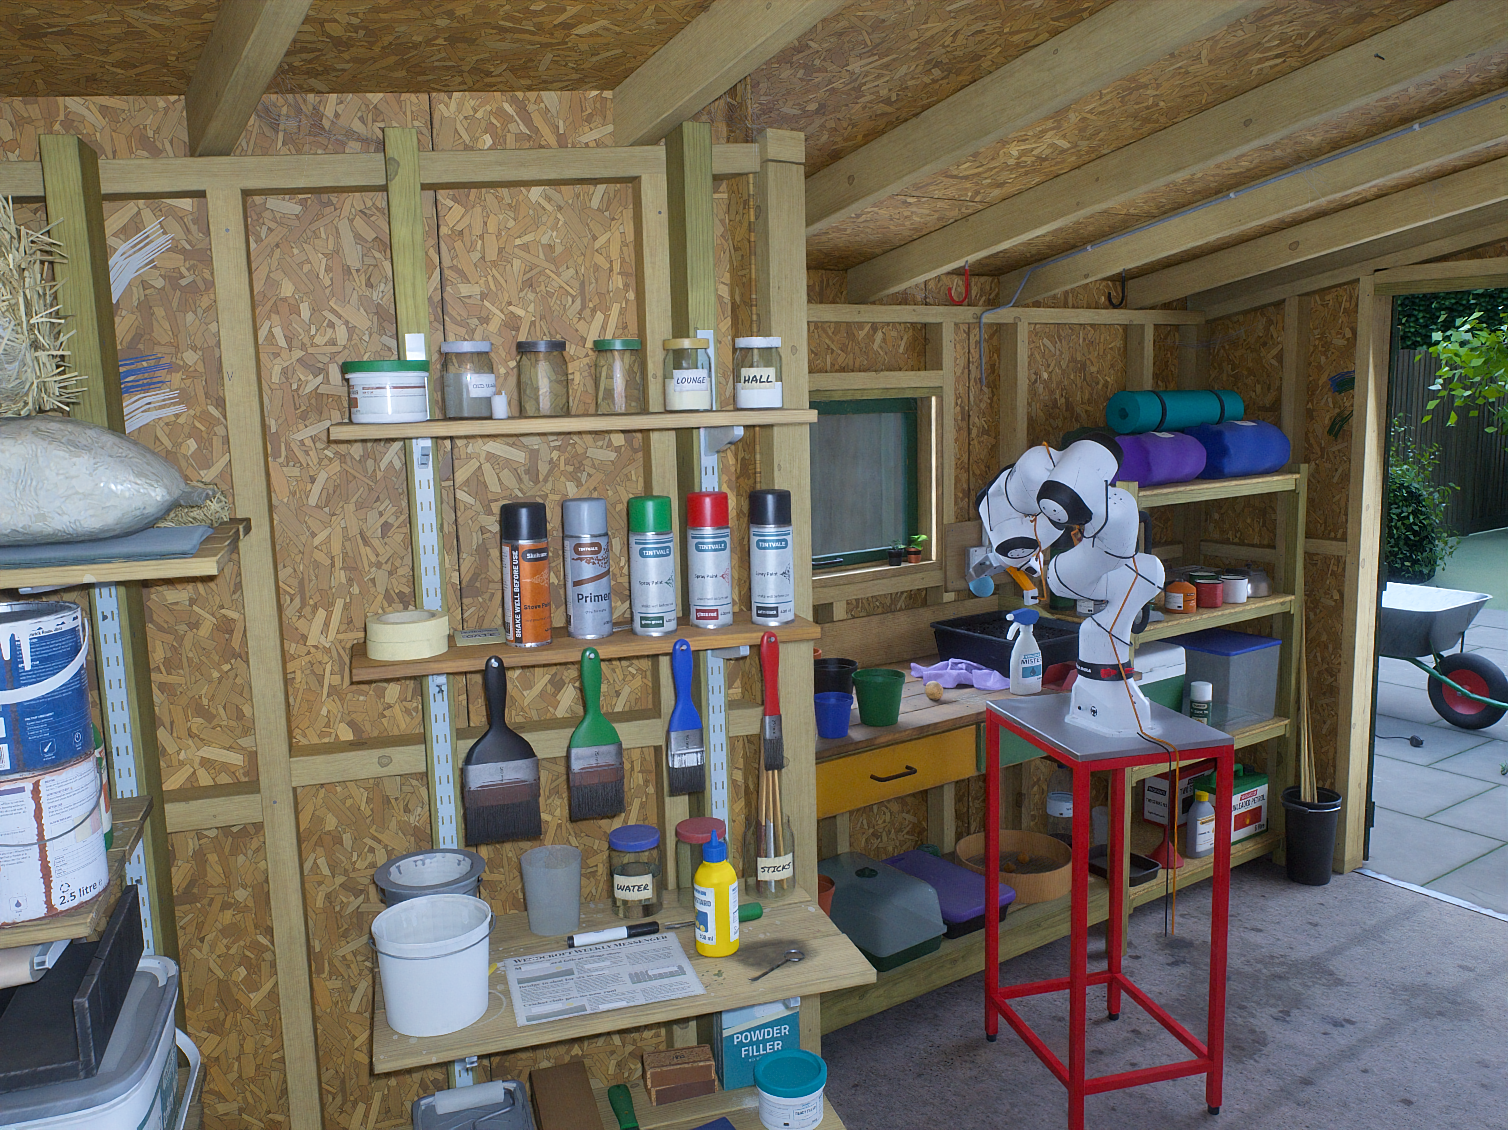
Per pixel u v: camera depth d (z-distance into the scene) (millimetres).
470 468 1977
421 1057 1496
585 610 1741
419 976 1511
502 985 1657
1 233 1334
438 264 1920
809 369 3383
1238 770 4077
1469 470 11691
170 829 1843
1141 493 3467
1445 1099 2791
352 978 2033
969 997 3301
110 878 1417
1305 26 2078
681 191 1846
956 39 1944
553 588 2045
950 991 3336
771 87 2043
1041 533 2863
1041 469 2546
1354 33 2139
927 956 3081
